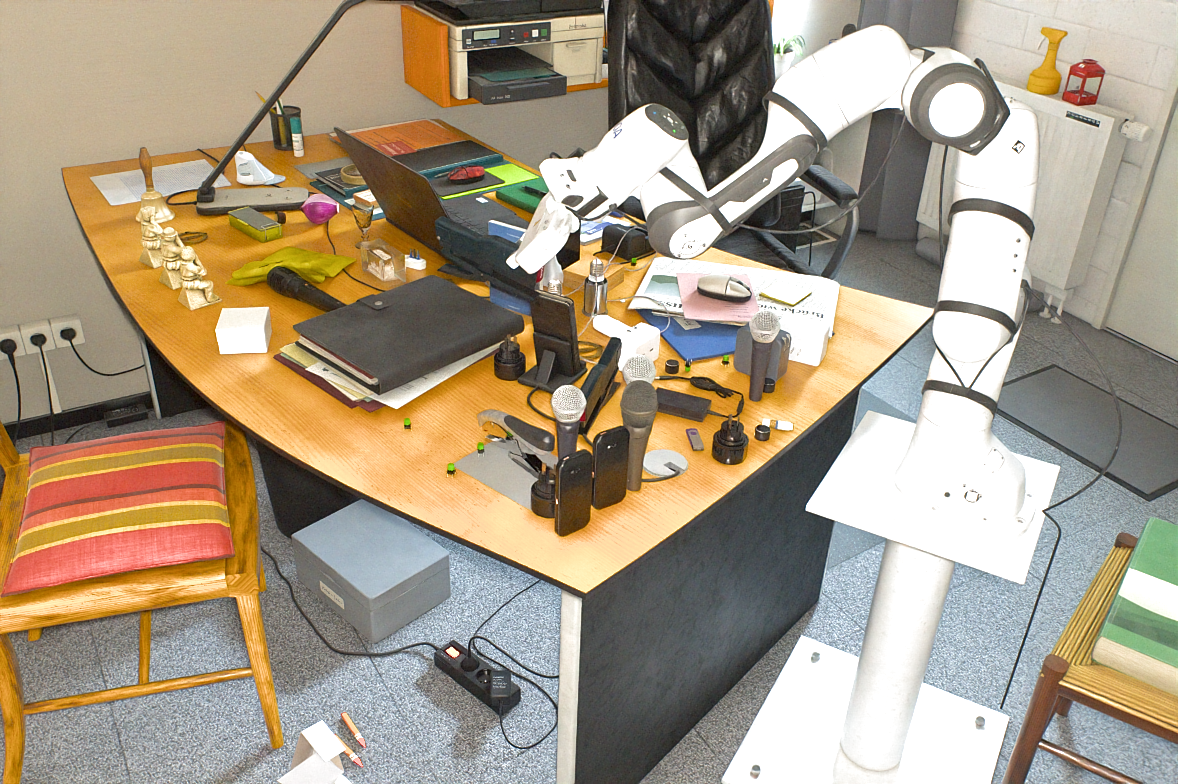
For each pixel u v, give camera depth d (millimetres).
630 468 1539
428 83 2842
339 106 2930
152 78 2652
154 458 1999
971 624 2410
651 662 1841
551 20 2799
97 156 2672
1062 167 3535
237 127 2815
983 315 1466
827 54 1414
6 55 2469
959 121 1353
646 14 2859
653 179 1497
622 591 1654
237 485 2015
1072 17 3517
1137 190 3456
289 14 2748
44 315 2789
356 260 2215
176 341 1893
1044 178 3598
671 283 2125
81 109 2603
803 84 1417
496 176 2665
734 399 1792
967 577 2549
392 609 2288
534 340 1800
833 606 2445
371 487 1544
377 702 2152
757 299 2076
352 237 2317
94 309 2848
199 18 2643
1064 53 3575
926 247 4136
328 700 2152
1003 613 2446
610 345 1758
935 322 1512
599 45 2908
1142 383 3390
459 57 2716
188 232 2302
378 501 1517
